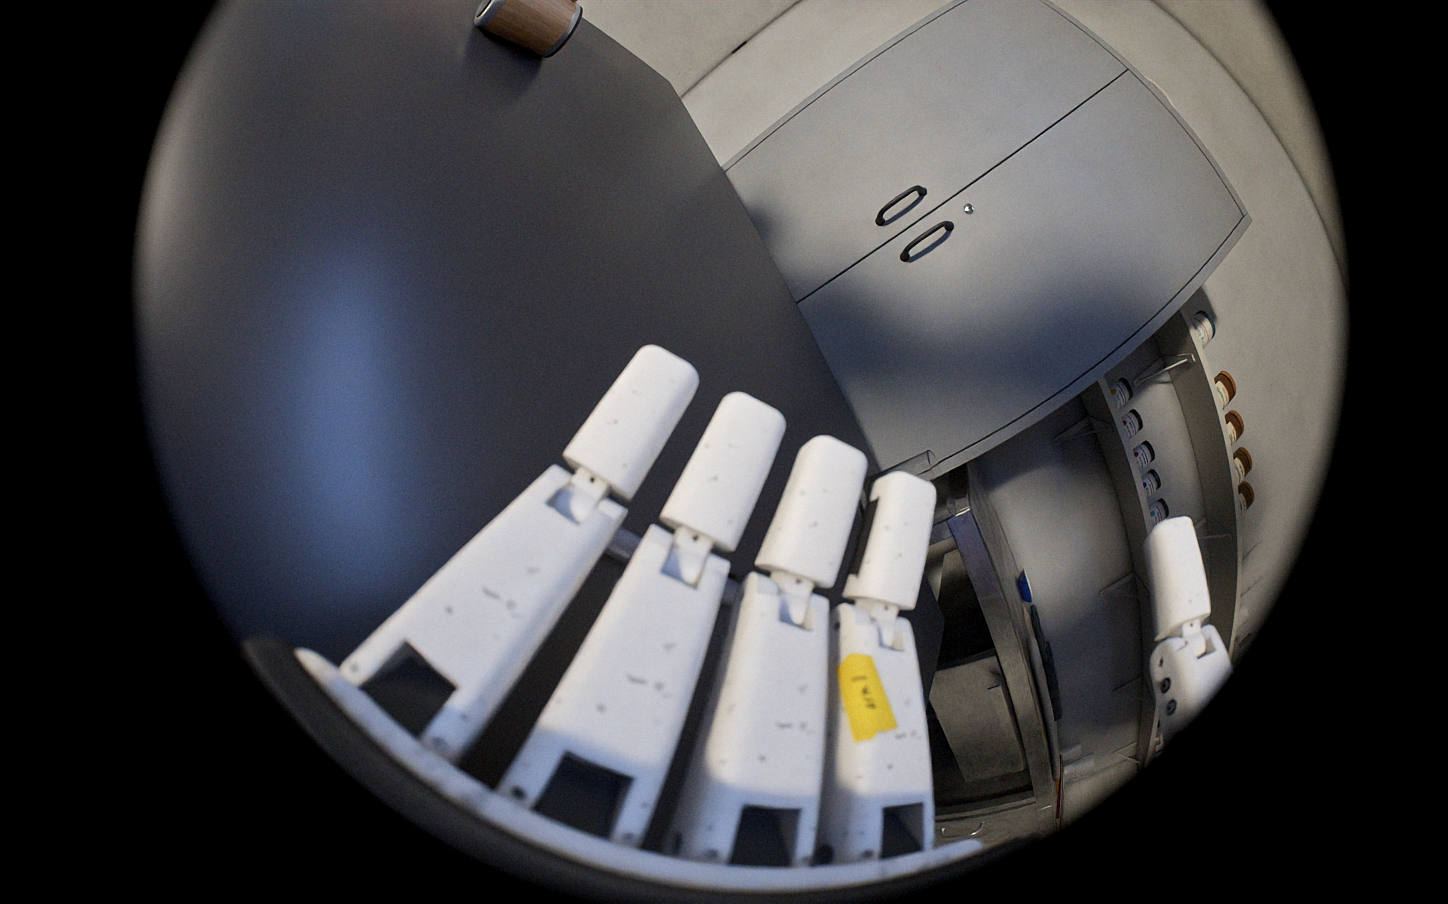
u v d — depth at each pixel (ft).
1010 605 1.161
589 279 0.749
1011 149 1.848
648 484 0.577
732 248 1.566
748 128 4.943
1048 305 1.672
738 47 5.276
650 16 4.249
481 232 0.560
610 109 1.368
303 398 0.202
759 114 4.873
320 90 0.291
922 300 2.116
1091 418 2.243
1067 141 1.616
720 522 0.179
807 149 2.690
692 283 1.110
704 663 0.409
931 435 1.968
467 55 0.731
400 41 0.507
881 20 3.957
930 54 2.184
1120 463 1.783
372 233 0.364
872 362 2.241
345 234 0.320
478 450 0.380
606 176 1.042
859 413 2.238
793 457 1.003
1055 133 1.664
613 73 1.694
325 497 0.179
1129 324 1.346
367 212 0.364
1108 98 1.396
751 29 5.046
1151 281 1.264
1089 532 2.056
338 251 0.304
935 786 1.035
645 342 0.789
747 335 1.211
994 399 1.793
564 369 0.576
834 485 0.209
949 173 2.084
